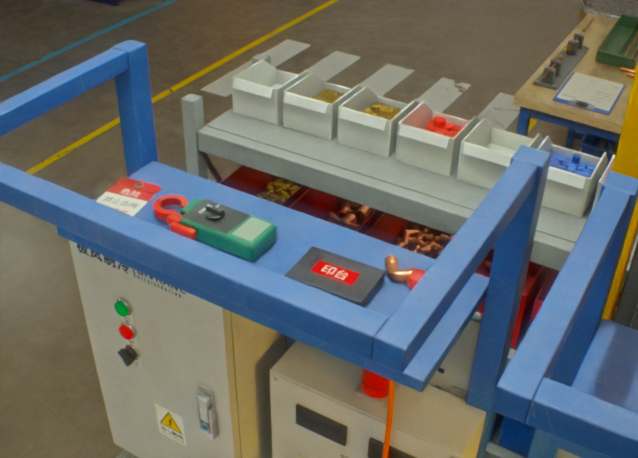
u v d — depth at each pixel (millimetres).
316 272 1019
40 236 3559
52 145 4262
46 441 2585
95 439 2604
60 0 6283
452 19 5996
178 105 4678
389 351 657
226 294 733
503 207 823
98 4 6187
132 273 1161
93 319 1291
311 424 1206
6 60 5249
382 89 4906
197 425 1286
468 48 5511
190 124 1473
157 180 1233
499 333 1052
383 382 1133
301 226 1137
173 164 4108
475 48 5516
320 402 1176
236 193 1205
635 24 3699
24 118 1019
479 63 5293
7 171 866
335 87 1570
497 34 5761
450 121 1471
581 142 3744
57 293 3230
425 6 6228
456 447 1084
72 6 6155
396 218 1561
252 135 1463
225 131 1477
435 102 4772
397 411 1139
